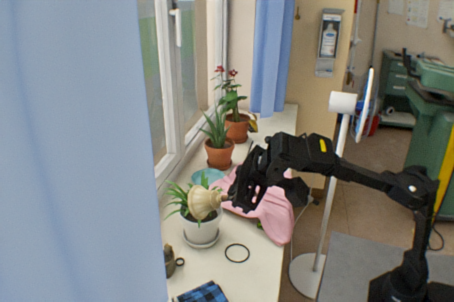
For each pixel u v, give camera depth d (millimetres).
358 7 1898
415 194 581
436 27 3437
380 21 3635
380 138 3575
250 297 829
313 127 2293
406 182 617
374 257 978
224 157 1368
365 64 3909
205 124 1753
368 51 3832
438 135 1980
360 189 2653
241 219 1112
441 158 1974
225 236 1036
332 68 2078
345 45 1998
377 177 580
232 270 911
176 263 923
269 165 536
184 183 1316
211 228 949
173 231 1056
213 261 940
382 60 3800
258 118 1990
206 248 987
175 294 835
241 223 1093
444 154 1956
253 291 846
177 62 1218
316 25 1990
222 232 1052
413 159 2442
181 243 1006
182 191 995
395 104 4000
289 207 1170
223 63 1991
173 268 894
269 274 898
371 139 3548
